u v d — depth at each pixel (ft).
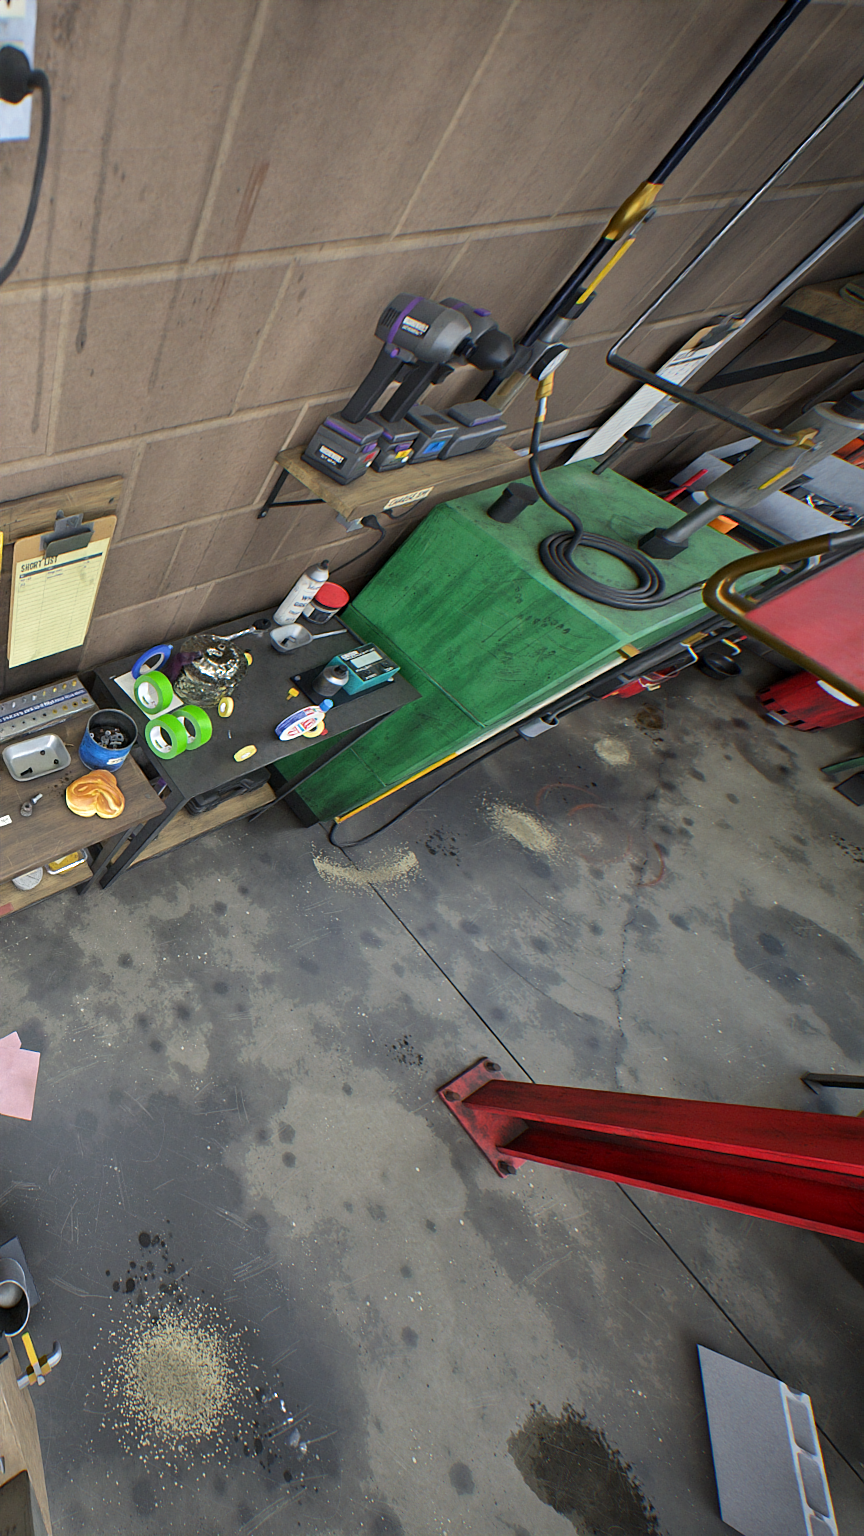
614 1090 5.685
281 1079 5.595
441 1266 4.884
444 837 7.140
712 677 8.884
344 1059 5.718
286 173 1.969
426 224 2.386
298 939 6.353
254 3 1.554
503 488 4.328
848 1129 3.238
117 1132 5.292
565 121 2.256
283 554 4.310
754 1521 4.040
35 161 1.643
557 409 4.222
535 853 7.080
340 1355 4.555
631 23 2.039
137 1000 5.925
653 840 7.263
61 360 2.207
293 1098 5.511
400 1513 4.123
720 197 3.030
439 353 2.464
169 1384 4.417
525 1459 4.297
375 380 2.727
